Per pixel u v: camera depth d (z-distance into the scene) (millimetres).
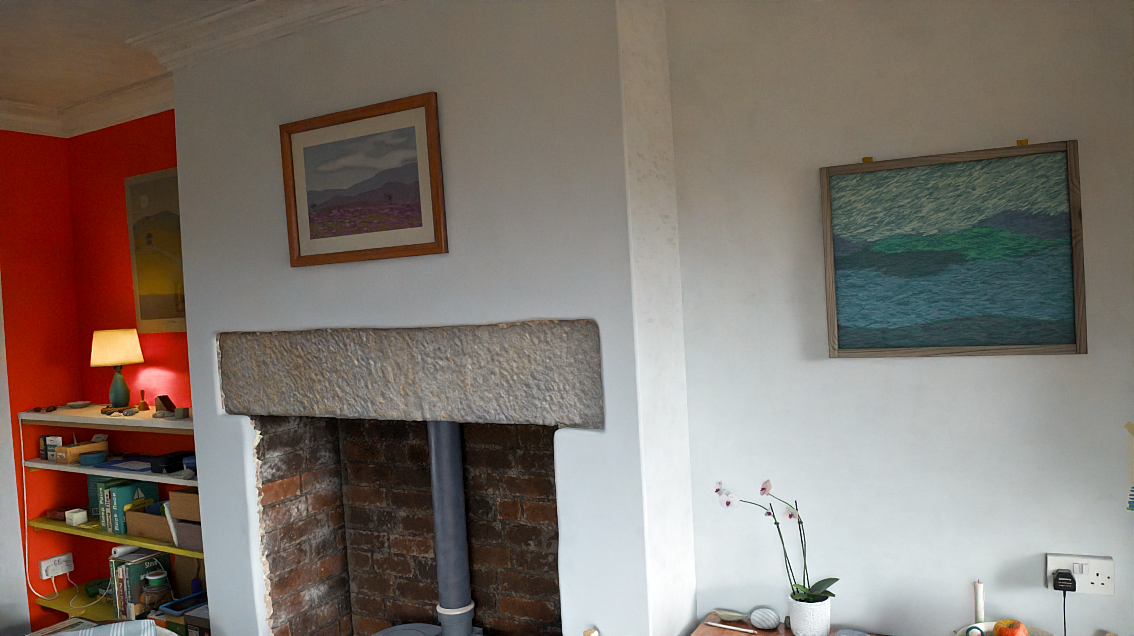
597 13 2063
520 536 2786
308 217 2553
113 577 3262
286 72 2587
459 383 2350
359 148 2433
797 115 2177
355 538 3144
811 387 2193
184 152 2841
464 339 2334
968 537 2022
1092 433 1882
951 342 1999
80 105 3549
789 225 2201
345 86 2471
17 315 3537
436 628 2798
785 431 2232
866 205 2080
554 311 2161
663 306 2226
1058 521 1923
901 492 2094
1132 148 1816
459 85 2272
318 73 2521
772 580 2266
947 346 2004
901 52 2045
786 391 2226
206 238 2803
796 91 2175
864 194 2081
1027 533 1957
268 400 2729
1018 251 1919
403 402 2451
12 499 3479
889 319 2066
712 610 2354
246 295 2718
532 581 2771
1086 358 1882
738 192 2264
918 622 2086
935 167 1998
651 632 2073
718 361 2313
